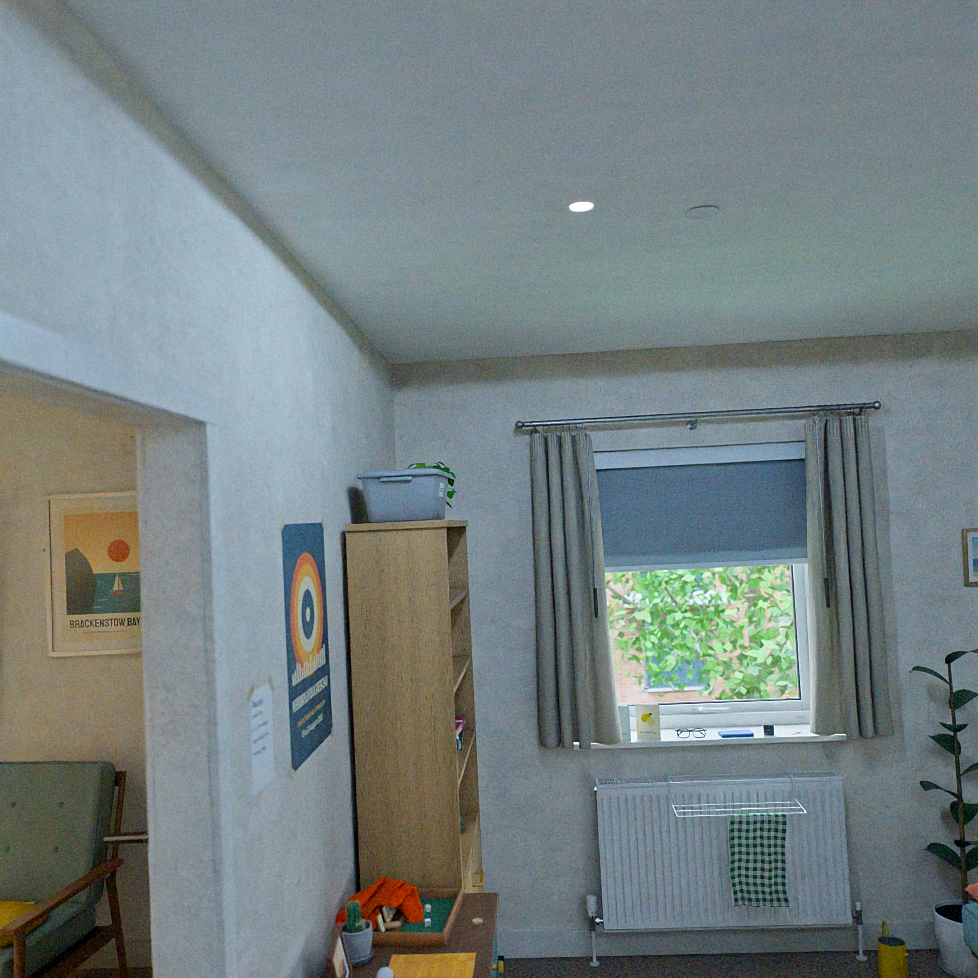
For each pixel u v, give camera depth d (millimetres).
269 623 1984
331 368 2735
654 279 2751
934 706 3744
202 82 1435
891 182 2027
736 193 2048
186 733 1594
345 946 2176
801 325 3541
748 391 3839
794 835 3627
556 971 3654
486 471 3887
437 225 2165
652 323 3371
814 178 1979
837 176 1974
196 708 1595
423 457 3904
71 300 1193
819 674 3618
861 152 1848
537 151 1763
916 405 3798
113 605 3941
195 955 1577
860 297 3119
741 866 3461
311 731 2287
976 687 3738
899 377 3806
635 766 3801
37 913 3124
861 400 3811
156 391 1405
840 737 3716
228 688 1707
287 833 2039
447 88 1493
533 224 2191
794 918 3614
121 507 3957
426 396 3914
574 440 3818
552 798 3815
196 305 1643
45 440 4001
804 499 3884
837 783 3625
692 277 2749
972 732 3732
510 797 3825
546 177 1898
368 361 3370
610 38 1363
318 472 2503
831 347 3827
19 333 1035
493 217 2128
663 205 2103
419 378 3919
